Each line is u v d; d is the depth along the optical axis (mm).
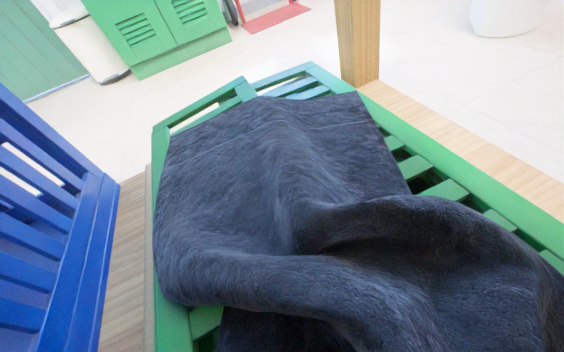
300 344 165
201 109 442
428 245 173
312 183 218
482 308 142
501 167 326
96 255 364
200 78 1252
